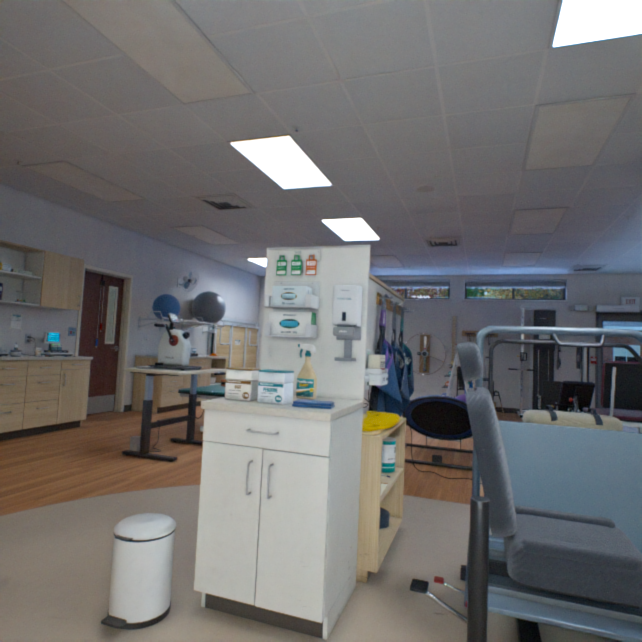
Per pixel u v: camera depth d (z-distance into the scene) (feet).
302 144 13.151
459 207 18.098
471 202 17.455
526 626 6.224
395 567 8.138
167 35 8.692
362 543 7.604
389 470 9.439
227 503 6.380
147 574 6.135
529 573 5.762
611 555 5.551
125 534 6.152
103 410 23.320
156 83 10.309
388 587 7.437
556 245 23.429
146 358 24.526
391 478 9.040
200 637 5.952
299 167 14.771
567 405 21.073
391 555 8.610
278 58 9.274
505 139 12.272
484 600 5.501
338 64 9.377
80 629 6.000
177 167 15.333
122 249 23.782
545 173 14.397
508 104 10.565
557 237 21.883
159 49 9.121
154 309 24.959
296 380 8.010
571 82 9.615
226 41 8.828
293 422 6.153
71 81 10.464
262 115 11.601
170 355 15.936
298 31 8.453
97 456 14.795
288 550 6.040
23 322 18.747
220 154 14.115
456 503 11.796
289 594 5.990
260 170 15.145
